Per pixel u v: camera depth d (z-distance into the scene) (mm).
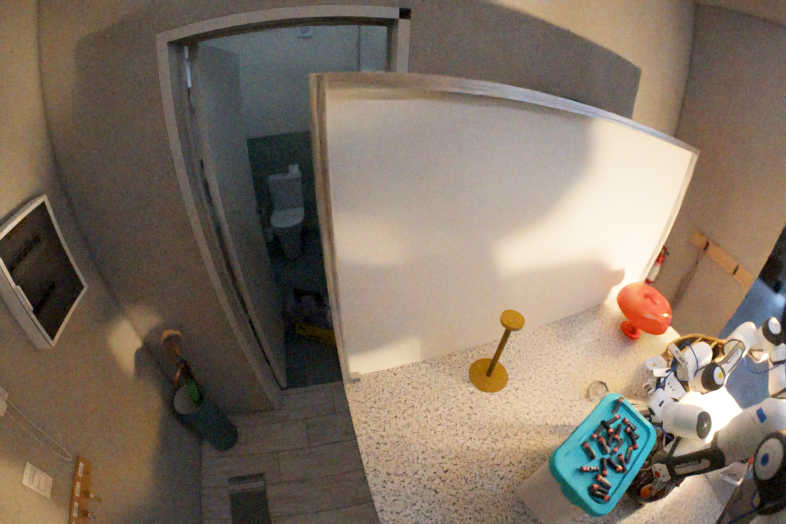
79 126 526
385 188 629
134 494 654
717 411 742
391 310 857
